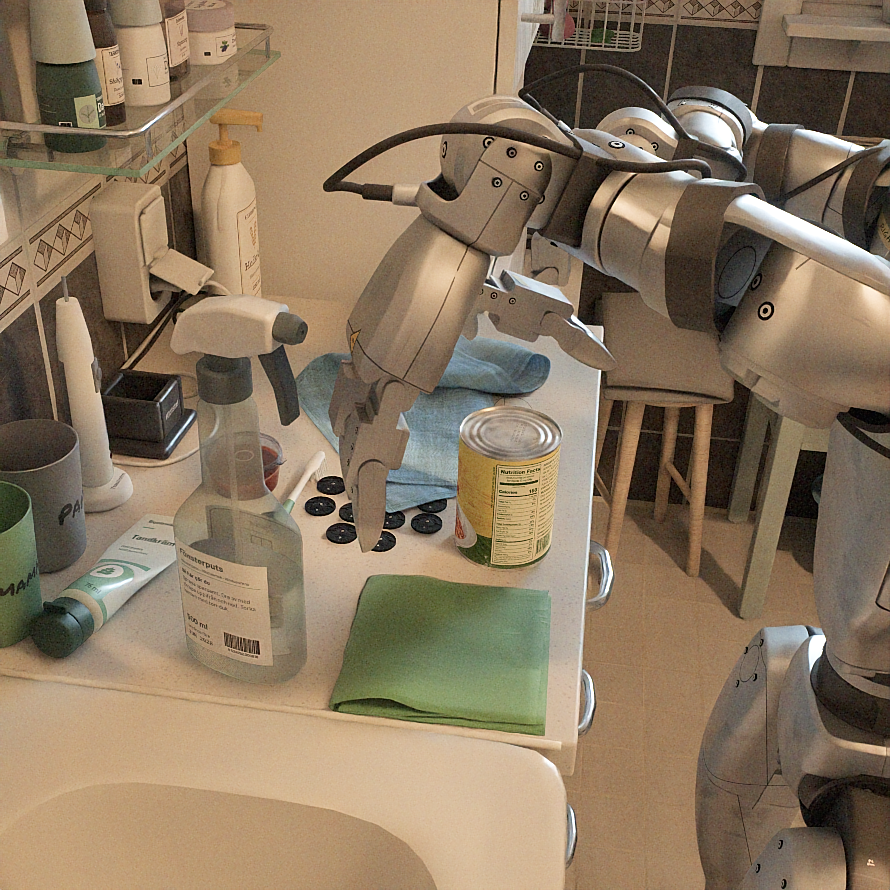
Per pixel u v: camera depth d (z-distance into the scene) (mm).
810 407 482
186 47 983
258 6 1124
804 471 2340
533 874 620
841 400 477
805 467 2335
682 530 2360
